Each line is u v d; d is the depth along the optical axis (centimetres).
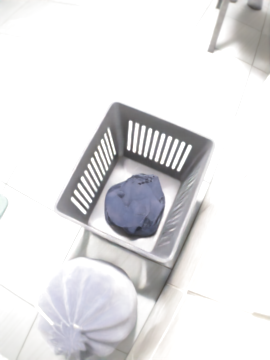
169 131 74.9
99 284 62.7
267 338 18.9
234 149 97.1
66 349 46.2
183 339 40.1
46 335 56.0
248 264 32.1
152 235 92.5
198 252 64.7
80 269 66.8
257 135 57.3
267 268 26.4
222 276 39.5
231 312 29.2
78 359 54.5
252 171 49.9
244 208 45.1
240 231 41.6
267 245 29.2
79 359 54.7
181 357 35.8
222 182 76.3
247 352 20.5
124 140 89.8
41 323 57.1
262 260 28.6
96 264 72.4
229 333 26.4
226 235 48.4
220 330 29.2
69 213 73.8
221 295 35.6
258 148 52.3
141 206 86.6
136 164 99.2
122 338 59.7
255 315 23.7
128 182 89.1
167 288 80.6
